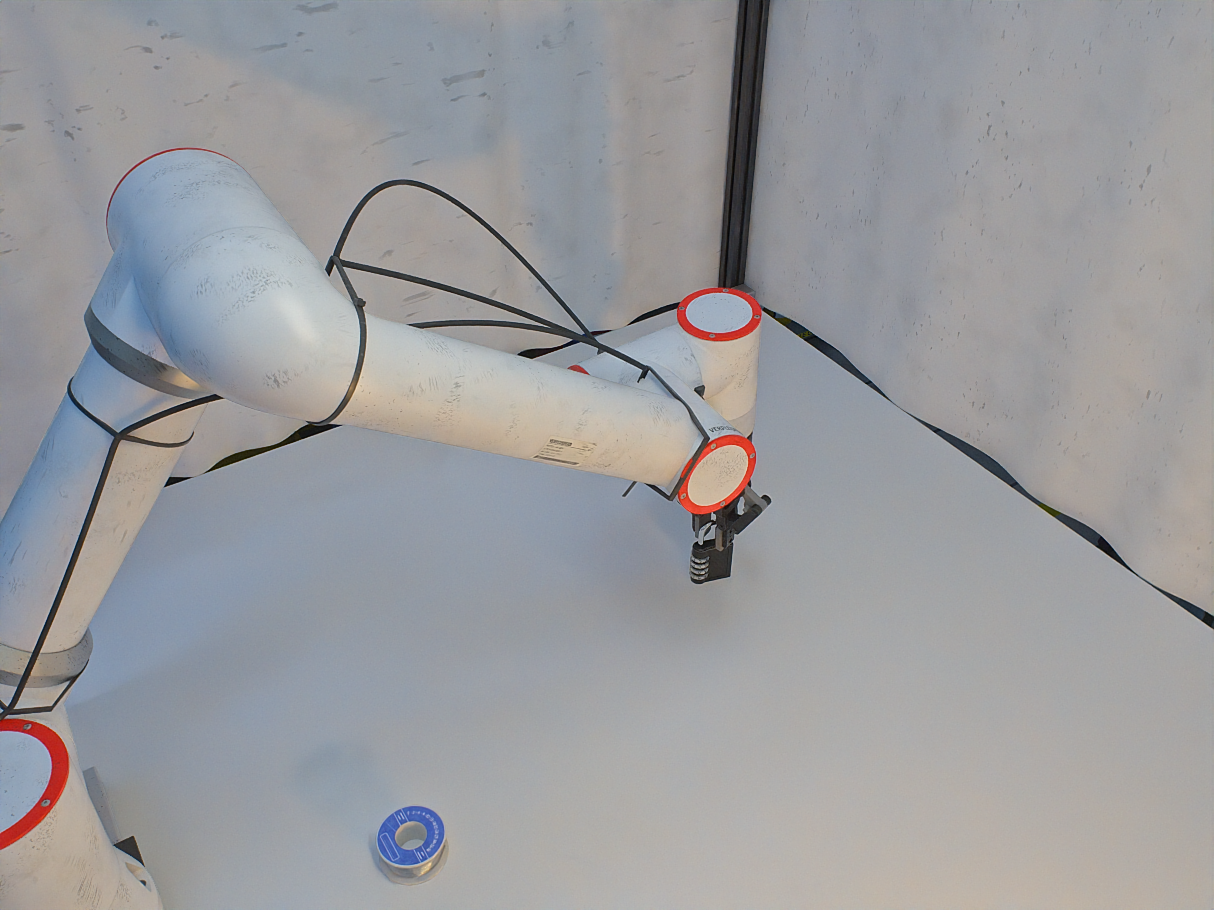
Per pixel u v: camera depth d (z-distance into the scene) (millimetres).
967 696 1188
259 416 1481
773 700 1184
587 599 1295
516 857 1045
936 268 1431
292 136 1310
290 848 1053
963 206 1364
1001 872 1034
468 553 1354
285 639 1249
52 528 840
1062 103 1219
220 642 1246
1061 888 1022
